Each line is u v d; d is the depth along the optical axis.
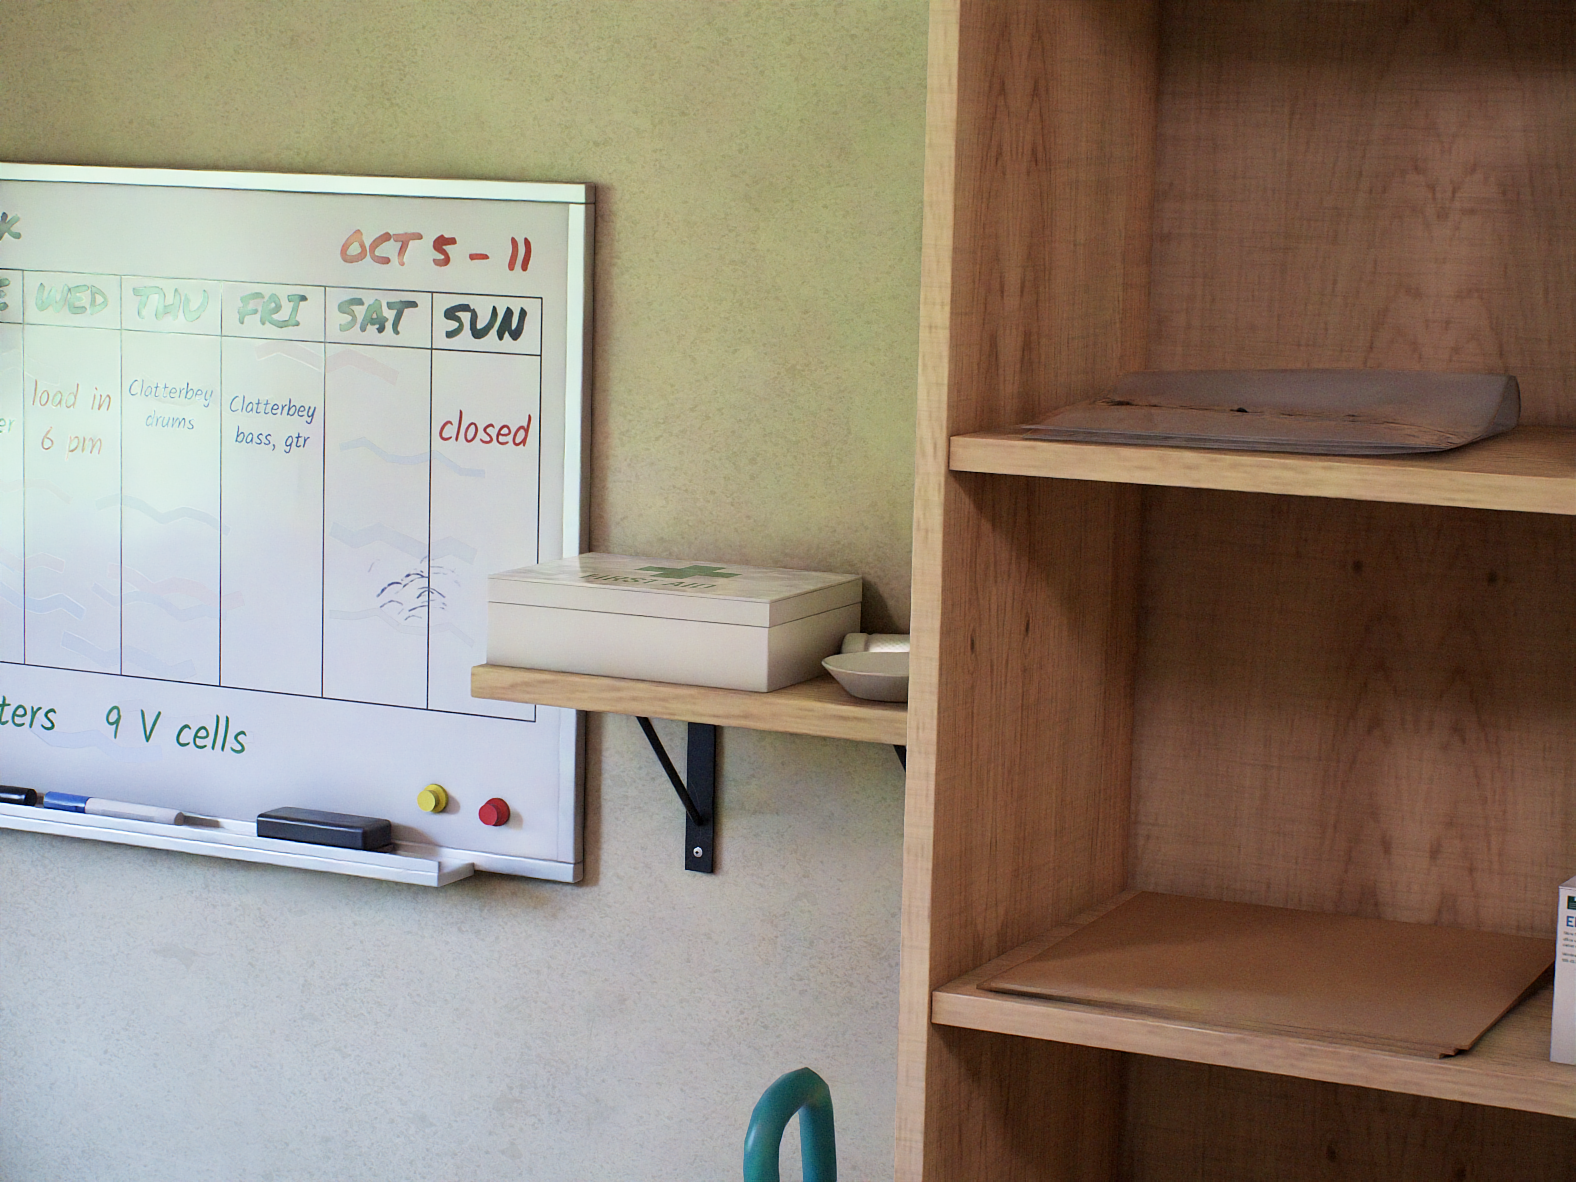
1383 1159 2.604
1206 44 2.571
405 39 2.899
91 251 3.046
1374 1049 2.222
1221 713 2.622
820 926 2.820
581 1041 2.930
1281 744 2.604
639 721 2.747
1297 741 2.598
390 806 2.974
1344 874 2.593
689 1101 2.891
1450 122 2.498
